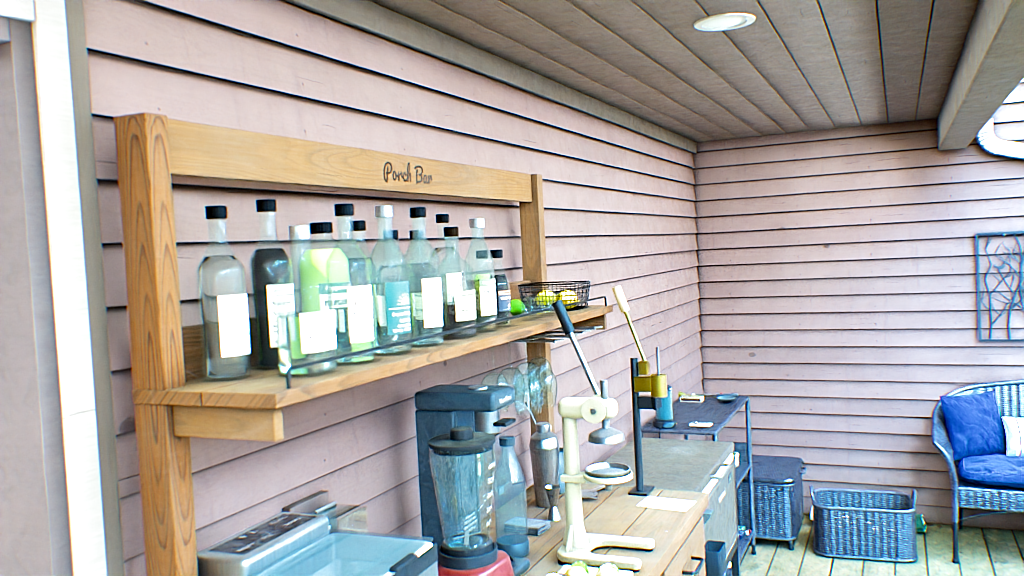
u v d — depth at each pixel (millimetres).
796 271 5138
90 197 1326
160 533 1346
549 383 2766
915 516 4365
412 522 2197
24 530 1265
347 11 1948
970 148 4728
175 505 1338
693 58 2865
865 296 4995
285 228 1761
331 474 1895
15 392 1255
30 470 1252
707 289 5364
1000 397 4680
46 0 1253
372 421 2042
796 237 5126
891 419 4977
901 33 2665
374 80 2095
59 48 1270
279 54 1773
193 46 1550
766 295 5212
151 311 1325
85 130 1322
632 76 3117
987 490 4235
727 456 3357
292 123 1796
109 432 1346
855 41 2741
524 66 2851
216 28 1614
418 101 2279
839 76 3339
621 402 3844
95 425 1307
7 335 1255
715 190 5307
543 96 3038
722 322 5338
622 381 3862
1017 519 4744
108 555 1338
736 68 3072
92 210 1329
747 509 4665
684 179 5087
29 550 1263
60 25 1273
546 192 3092
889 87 3659
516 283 2648
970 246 4753
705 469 3091
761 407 5269
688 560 2366
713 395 4568
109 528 1341
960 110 3176
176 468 1342
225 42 1630
